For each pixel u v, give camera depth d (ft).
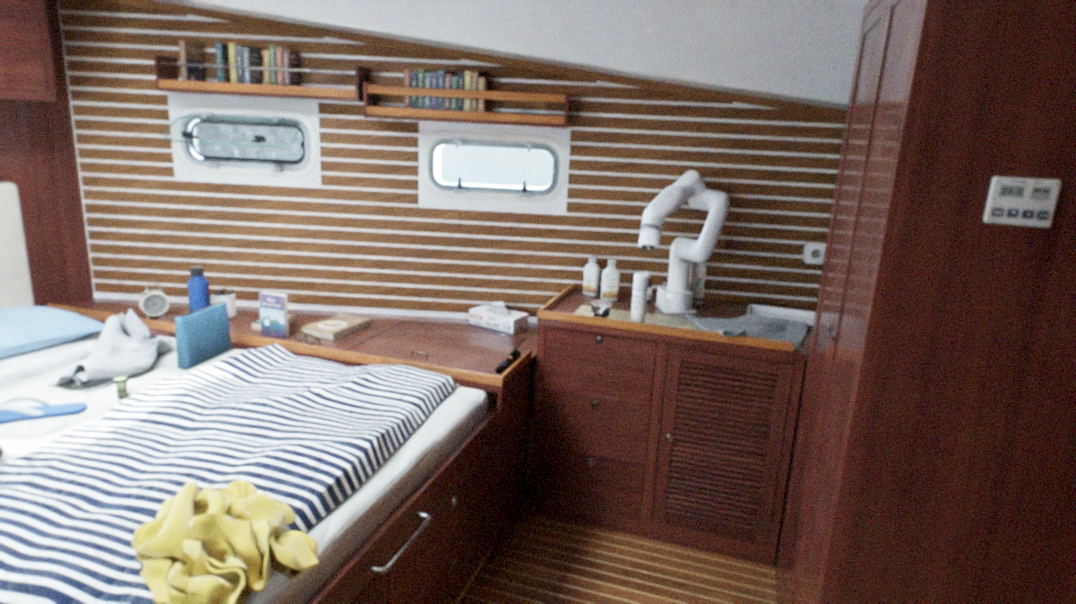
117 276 9.610
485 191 9.081
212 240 9.421
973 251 3.891
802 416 6.921
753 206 8.836
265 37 8.731
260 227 9.347
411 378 6.756
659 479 7.910
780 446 7.382
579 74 8.649
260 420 5.631
